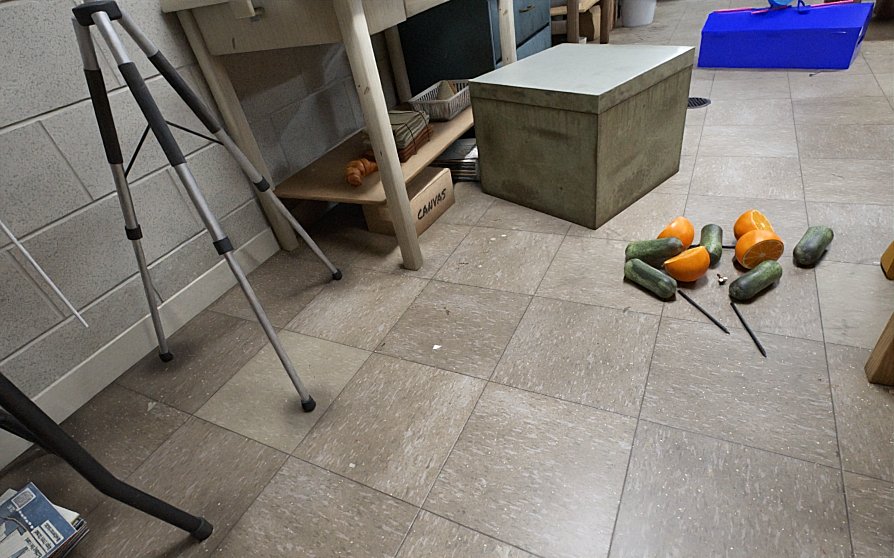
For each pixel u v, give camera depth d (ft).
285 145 5.331
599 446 2.811
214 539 2.744
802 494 2.412
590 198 4.511
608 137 4.215
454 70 6.679
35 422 2.029
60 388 3.696
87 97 3.593
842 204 4.341
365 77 3.558
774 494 2.434
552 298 3.958
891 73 6.613
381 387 3.475
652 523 2.420
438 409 3.228
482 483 2.746
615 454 2.753
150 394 3.831
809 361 3.043
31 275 3.456
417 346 3.762
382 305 4.269
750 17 7.572
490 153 5.270
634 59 4.568
